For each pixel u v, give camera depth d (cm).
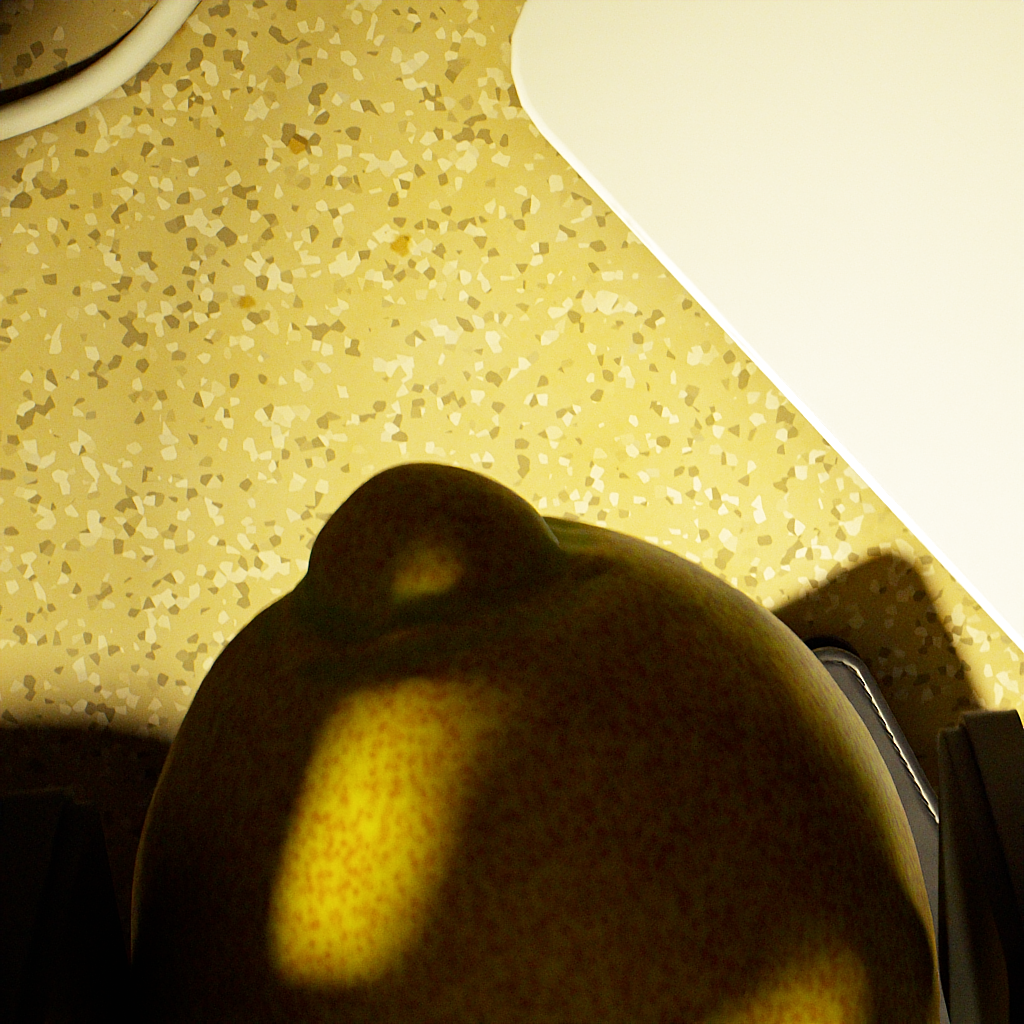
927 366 50.9
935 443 51.0
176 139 50.0
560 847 21.8
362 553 23.2
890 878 24.0
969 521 51.3
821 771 23.5
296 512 51.1
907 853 24.9
